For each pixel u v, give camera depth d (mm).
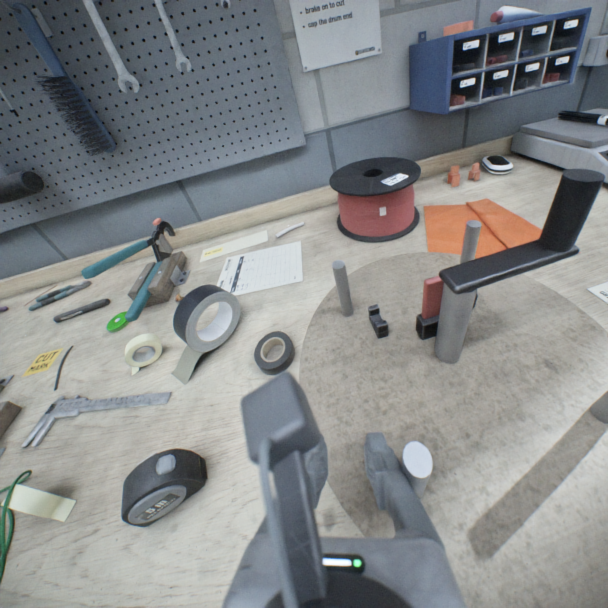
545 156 662
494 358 267
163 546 228
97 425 345
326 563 85
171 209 706
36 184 551
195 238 744
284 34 543
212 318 476
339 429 246
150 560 221
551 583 141
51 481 293
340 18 539
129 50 494
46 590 211
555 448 196
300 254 584
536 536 160
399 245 534
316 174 729
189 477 245
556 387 231
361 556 87
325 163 716
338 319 359
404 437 229
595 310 323
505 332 288
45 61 447
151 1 461
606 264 376
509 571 151
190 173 646
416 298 358
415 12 561
